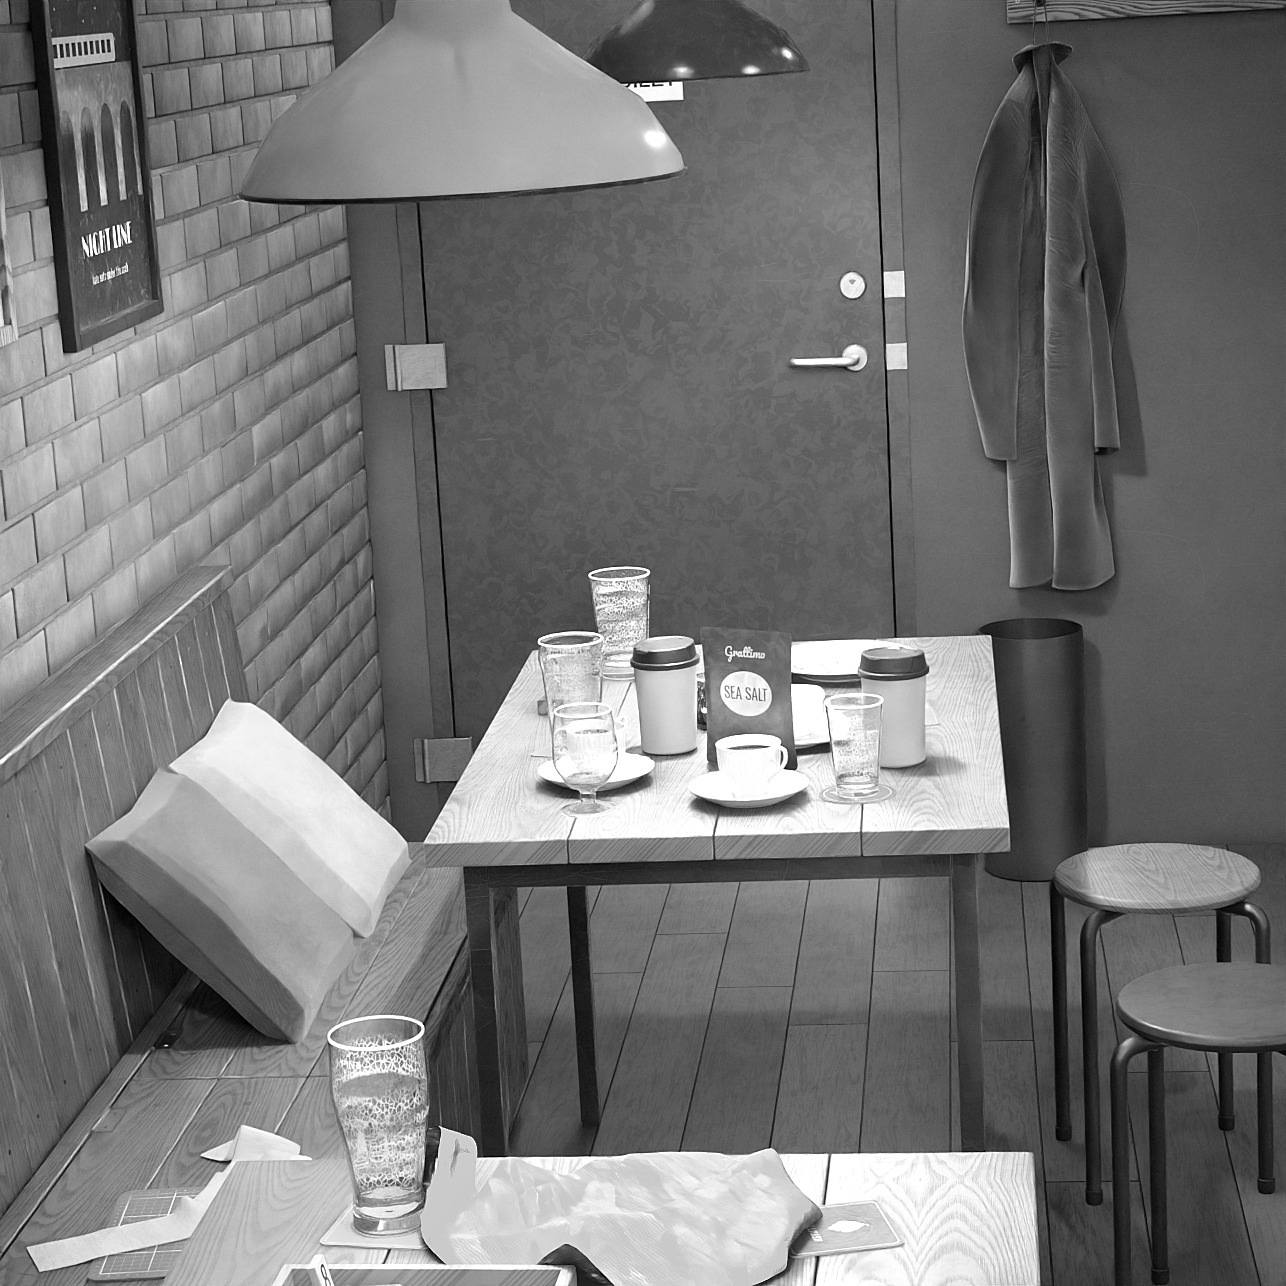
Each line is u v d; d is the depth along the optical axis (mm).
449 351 6031
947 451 5976
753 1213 2458
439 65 2000
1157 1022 3799
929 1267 2407
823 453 6004
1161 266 5858
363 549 6061
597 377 6014
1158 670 6030
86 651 4150
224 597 4693
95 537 4193
